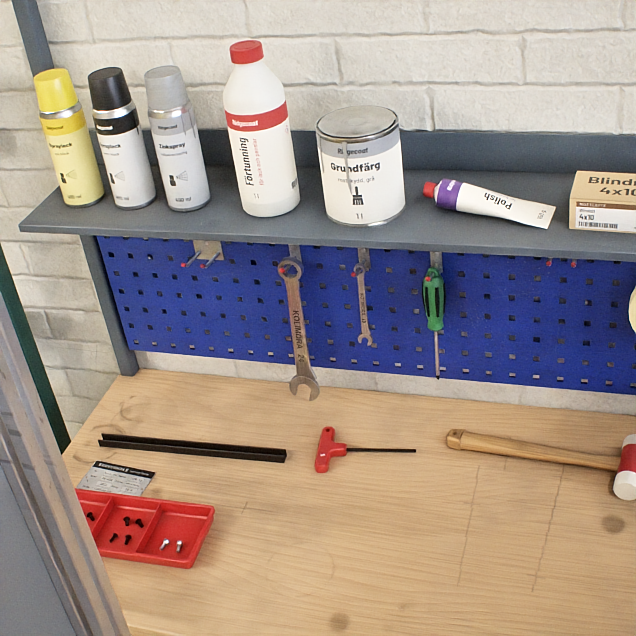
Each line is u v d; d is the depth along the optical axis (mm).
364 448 1534
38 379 1775
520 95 1290
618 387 1468
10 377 802
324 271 1509
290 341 1617
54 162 1391
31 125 1571
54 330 1847
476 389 1616
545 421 1547
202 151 1481
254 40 1231
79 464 1605
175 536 1436
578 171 1225
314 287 1533
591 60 1232
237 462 1561
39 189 1648
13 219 1708
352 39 1316
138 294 1659
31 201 1669
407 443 1547
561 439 1507
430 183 1267
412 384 1652
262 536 1418
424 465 1500
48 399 1812
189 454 1590
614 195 1161
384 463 1515
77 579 936
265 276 1550
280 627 1276
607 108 1264
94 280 1677
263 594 1327
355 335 1566
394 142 1221
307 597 1313
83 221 1387
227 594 1335
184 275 1601
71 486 907
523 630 1222
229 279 1577
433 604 1276
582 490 1411
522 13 1224
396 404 1631
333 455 1538
